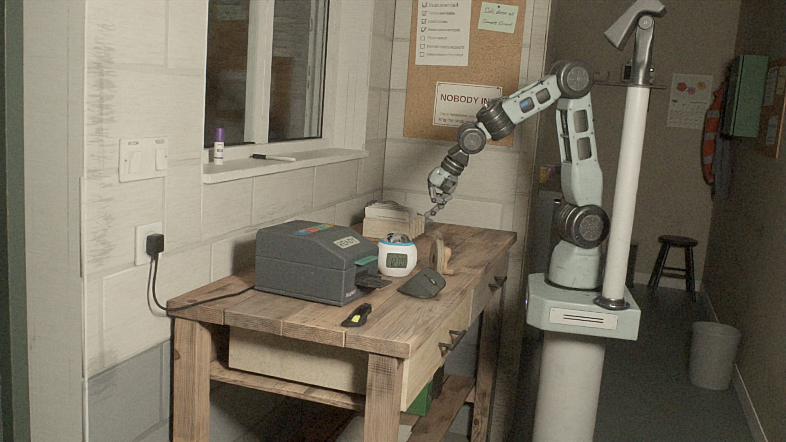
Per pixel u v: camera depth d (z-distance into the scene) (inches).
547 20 106.25
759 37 174.88
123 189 56.77
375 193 115.28
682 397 142.70
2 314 54.47
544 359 79.67
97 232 54.46
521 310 116.53
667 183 229.86
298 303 65.47
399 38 113.97
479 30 109.35
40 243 54.54
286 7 261.86
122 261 57.71
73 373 55.36
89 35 51.03
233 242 74.40
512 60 108.46
